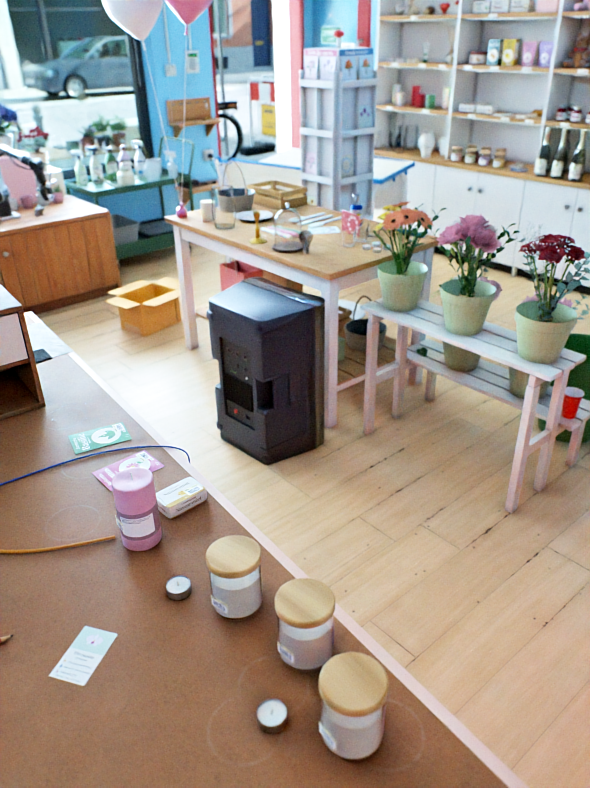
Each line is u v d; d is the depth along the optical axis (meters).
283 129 6.606
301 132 3.810
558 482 2.730
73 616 0.998
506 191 4.715
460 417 3.191
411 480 2.759
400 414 3.197
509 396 2.741
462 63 4.839
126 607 1.012
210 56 5.514
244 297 2.737
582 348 3.031
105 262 4.569
